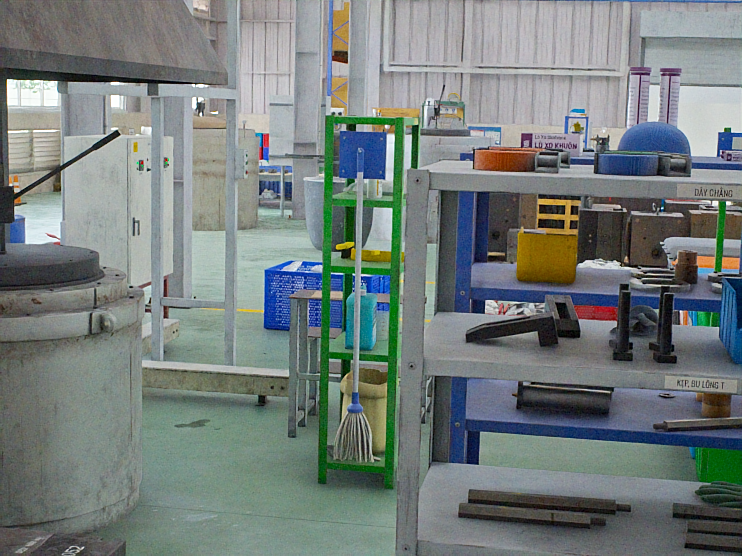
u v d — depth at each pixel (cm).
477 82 2195.8
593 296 290.3
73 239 819.4
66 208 817.2
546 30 2160.8
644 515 231.0
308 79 1720.3
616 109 2158.1
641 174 209.0
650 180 198.5
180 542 448.7
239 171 717.1
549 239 305.1
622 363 209.1
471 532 219.2
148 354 782.4
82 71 409.3
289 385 591.4
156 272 736.6
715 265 497.2
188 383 660.2
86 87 613.5
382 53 2219.6
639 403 320.9
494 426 299.3
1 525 434.6
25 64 367.6
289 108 1744.0
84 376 443.8
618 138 2148.5
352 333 518.2
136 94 682.1
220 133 1548.1
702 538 213.0
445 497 238.7
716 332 241.7
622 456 577.6
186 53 520.9
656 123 293.1
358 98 1711.1
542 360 209.8
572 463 563.8
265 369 663.8
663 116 315.5
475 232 342.4
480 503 234.8
